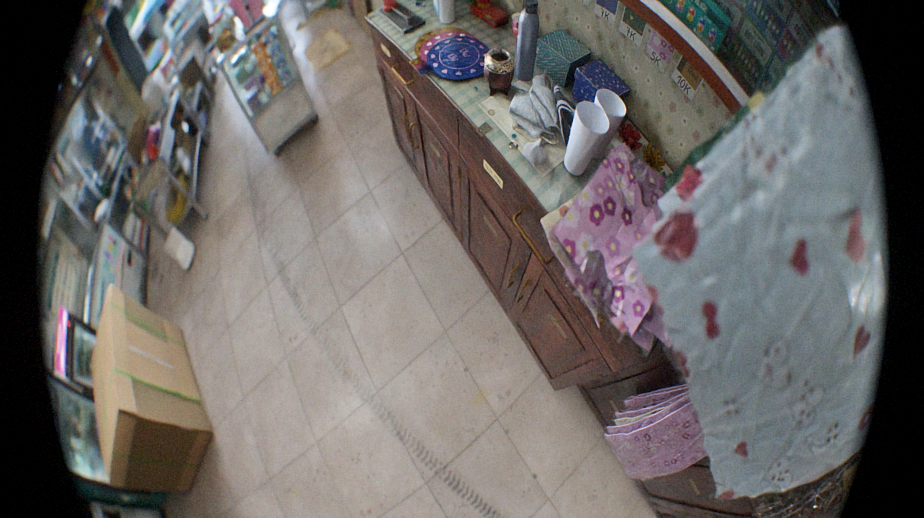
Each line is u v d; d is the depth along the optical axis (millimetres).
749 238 171
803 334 113
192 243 1670
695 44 311
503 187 794
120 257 1107
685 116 571
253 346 1383
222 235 1676
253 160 1928
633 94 709
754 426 190
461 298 1481
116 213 1330
